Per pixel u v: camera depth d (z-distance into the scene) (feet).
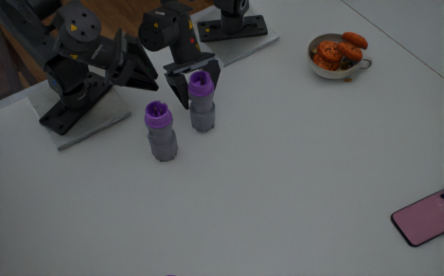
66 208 3.041
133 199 3.084
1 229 2.951
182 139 3.375
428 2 3.518
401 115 3.523
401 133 3.423
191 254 2.864
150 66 2.978
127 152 3.304
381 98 3.621
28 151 3.302
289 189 3.138
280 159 3.280
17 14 3.031
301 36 4.029
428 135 3.414
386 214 3.035
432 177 3.203
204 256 2.857
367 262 2.843
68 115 3.389
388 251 2.886
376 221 3.005
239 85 3.688
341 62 3.708
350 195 3.115
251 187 3.145
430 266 2.832
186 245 2.898
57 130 3.308
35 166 3.229
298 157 3.291
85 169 3.218
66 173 3.198
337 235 2.946
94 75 3.624
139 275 2.784
